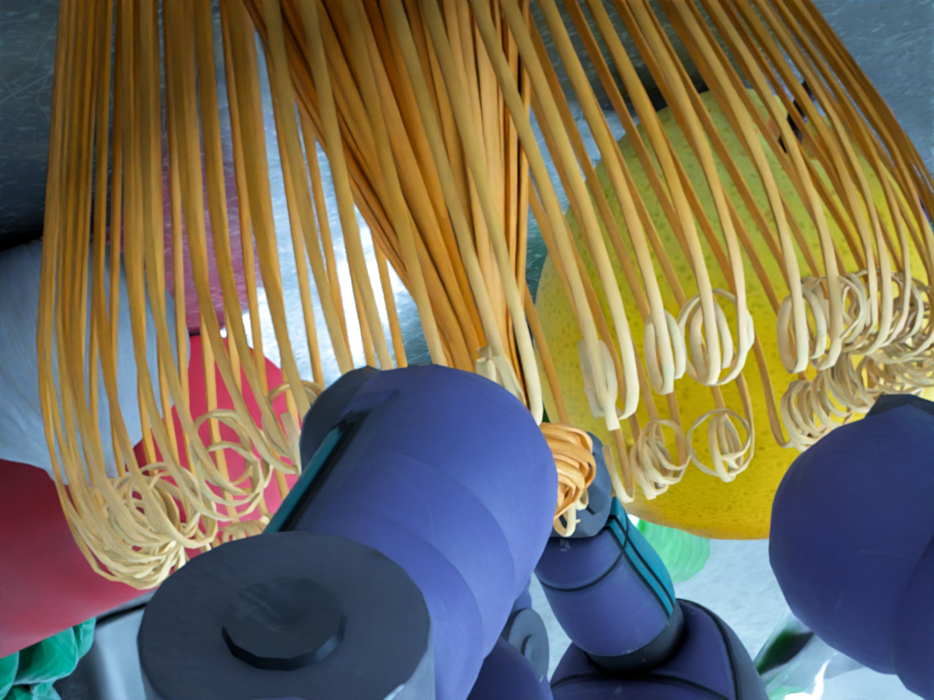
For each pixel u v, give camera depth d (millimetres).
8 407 382
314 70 111
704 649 287
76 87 124
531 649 234
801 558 94
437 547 79
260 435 112
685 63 387
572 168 108
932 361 129
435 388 84
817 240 378
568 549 268
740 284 111
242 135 112
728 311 377
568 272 108
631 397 109
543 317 406
